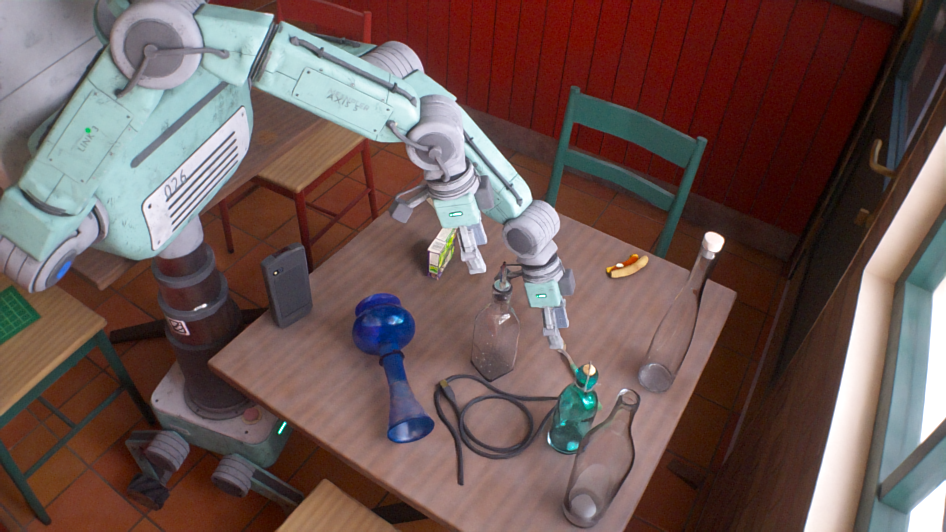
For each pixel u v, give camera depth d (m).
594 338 1.236
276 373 1.135
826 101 2.106
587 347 1.219
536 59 2.634
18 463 1.733
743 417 2.015
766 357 2.142
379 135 0.789
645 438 1.084
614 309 1.292
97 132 0.716
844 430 0.873
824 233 2.134
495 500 0.992
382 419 1.083
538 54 2.615
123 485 1.725
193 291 1.224
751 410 1.903
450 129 0.780
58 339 1.501
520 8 2.536
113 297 2.216
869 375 0.947
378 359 1.171
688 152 1.590
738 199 2.516
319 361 1.160
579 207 2.722
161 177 0.951
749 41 2.134
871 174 1.548
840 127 2.129
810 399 1.112
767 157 2.347
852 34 1.930
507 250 1.395
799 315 1.900
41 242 0.763
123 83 0.690
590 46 2.472
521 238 1.033
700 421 2.002
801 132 2.220
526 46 2.622
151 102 0.712
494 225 1.450
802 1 1.959
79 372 1.981
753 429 1.609
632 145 2.635
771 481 1.099
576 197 2.768
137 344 2.079
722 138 2.403
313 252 2.438
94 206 0.859
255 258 2.398
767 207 2.466
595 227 2.636
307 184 2.001
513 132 2.933
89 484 1.715
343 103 0.754
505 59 2.714
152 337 2.083
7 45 0.815
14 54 0.830
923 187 0.975
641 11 2.281
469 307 1.273
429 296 1.288
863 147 1.921
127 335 2.063
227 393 1.424
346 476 1.807
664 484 1.841
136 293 2.237
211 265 1.234
